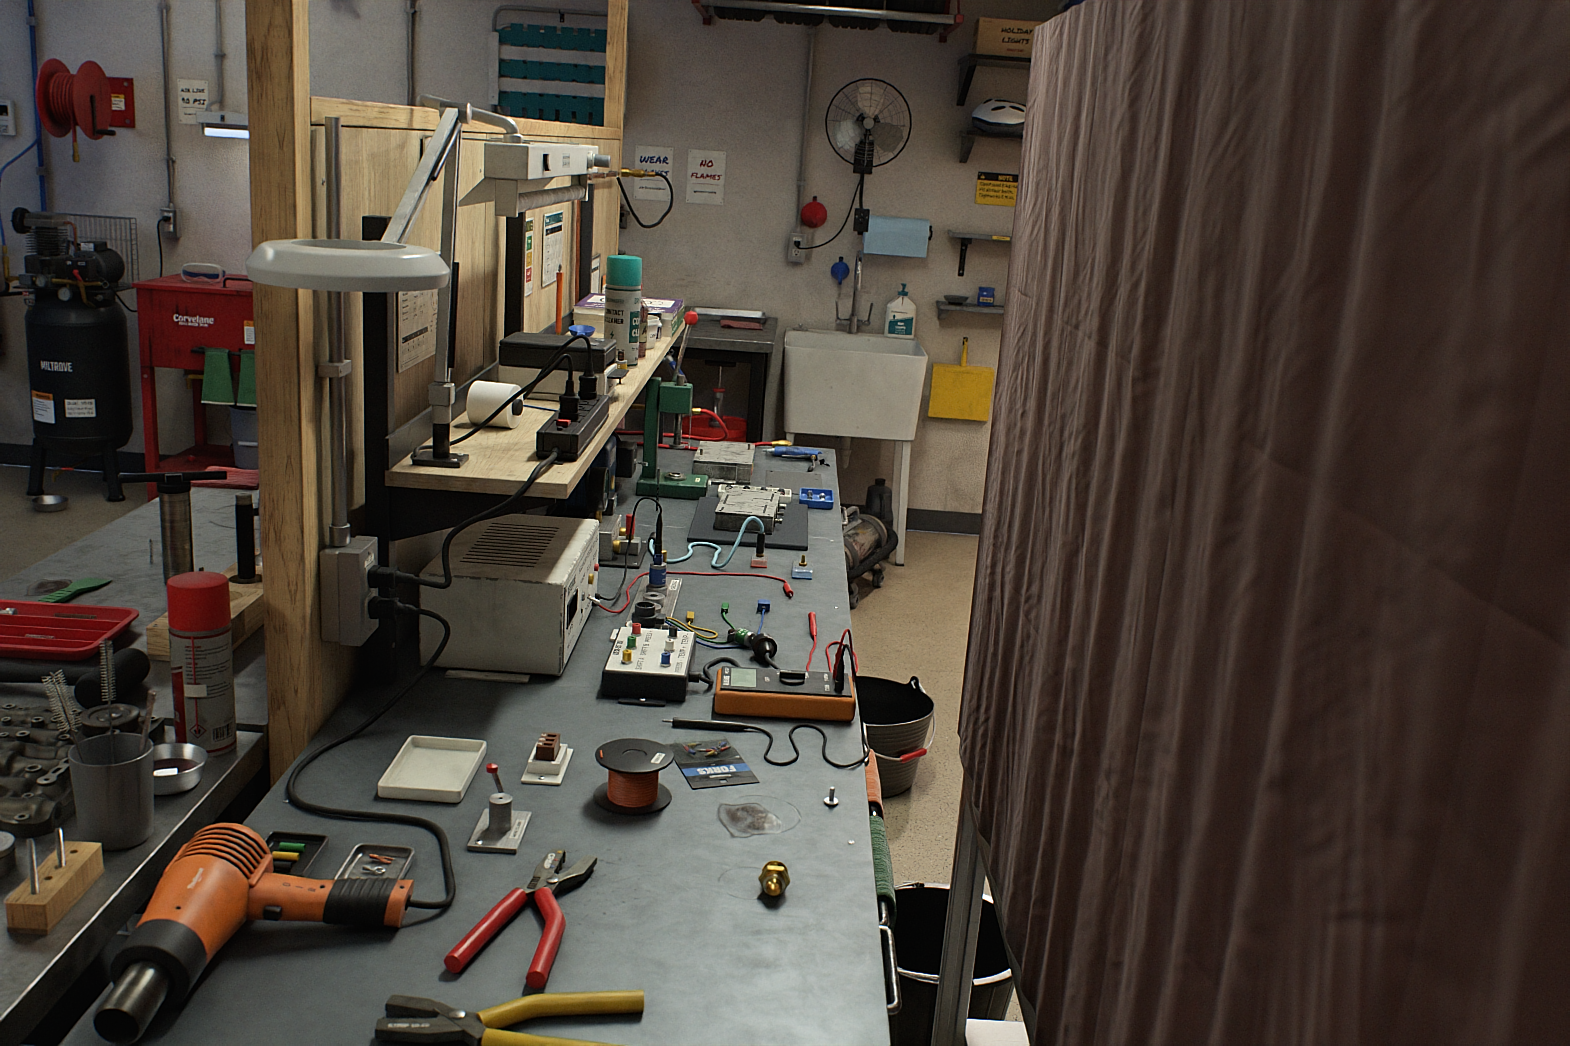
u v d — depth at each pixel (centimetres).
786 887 132.2
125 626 182.4
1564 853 50.7
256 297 144.4
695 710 174.1
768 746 164.4
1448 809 59.9
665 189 567.8
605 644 194.3
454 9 549.5
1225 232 96.9
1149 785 107.3
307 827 138.3
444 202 164.7
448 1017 108.1
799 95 557.2
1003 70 553.5
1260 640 84.5
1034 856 147.6
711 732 168.0
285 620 154.3
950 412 587.6
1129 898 110.6
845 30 550.1
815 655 196.1
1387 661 66.8
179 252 577.4
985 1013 235.3
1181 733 97.8
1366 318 71.2
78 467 603.4
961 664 449.6
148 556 217.0
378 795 146.0
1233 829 87.4
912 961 260.6
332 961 116.6
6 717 151.1
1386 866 64.8
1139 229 121.1
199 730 150.4
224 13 550.8
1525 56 57.5
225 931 113.6
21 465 603.5
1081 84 151.2
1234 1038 83.0
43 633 180.2
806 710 172.9
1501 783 56.1
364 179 163.9
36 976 111.2
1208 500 96.8
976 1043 218.6
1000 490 186.2
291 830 137.4
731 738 166.7
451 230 165.0
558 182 294.4
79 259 524.2
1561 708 52.1
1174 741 99.6
